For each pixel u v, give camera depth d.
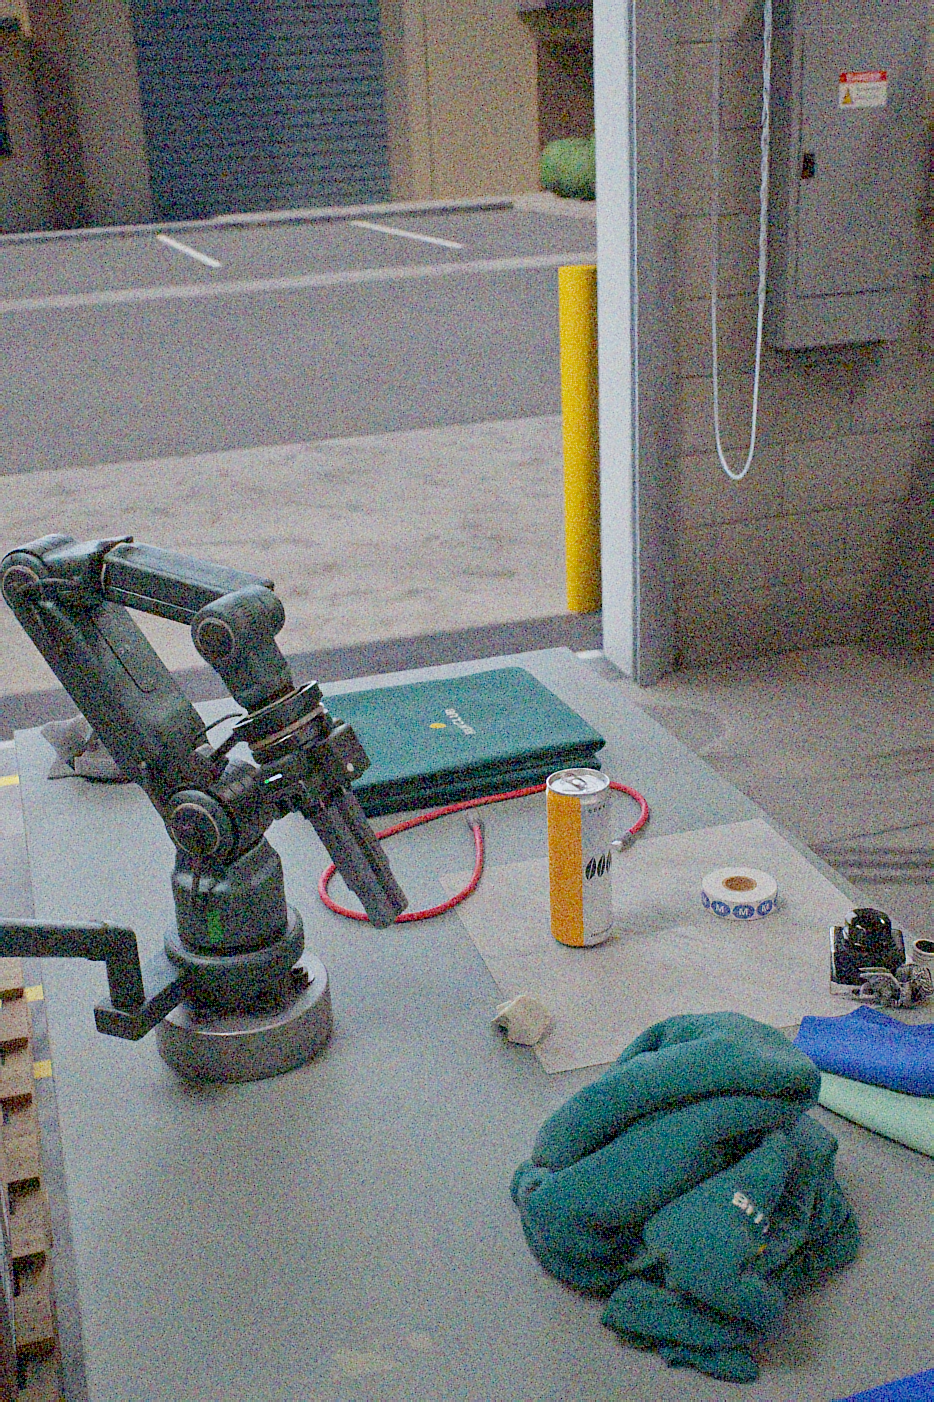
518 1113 1.175
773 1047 1.019
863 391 4.215
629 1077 0.990
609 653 4.433
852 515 4.337
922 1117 1.111
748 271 3.998
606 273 4.034
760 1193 0.954
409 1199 1.089
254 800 1.206
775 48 3.810
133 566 1.150
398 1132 1.161
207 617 1.086
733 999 1.305
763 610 4.352
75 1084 1.240
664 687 4.215
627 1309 0.952
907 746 3.760
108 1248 1.057
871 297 4.018
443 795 1.702
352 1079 1.227
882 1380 0.916
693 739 3.867
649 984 1.334
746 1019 1.036
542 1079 1.214
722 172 3.888
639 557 4.092
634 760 1.785
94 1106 1.211
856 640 4.481
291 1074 1.237
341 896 1.513
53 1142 2.468
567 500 4.758
